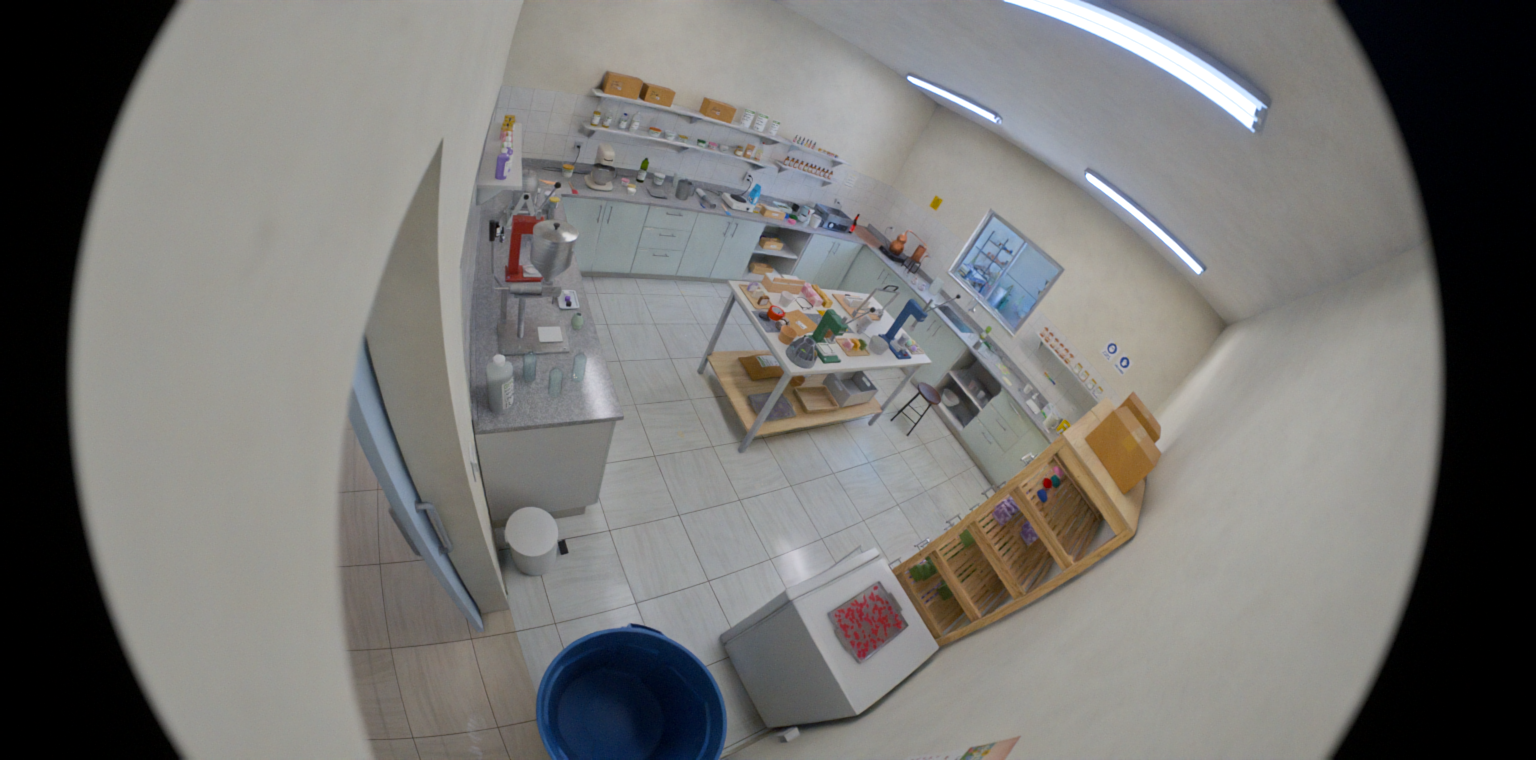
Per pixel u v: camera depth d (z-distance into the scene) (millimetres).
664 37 2871
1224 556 405
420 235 468
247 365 56
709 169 4139
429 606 1452
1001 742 505
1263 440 526
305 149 73
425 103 249
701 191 4006
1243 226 845
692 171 4069
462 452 825
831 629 1434
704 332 3928
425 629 1363
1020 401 3736
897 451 3815
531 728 1289
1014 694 676
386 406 622
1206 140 679
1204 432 1084
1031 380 4115
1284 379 560
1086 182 2890
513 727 1252
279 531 63
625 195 3391
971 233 4573
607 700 1526
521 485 1765
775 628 1570
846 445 3588
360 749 55
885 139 4780
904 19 1846
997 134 4025
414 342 577
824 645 1373
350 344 152
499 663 1445
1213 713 158
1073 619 829
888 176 5298
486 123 1463
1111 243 3192
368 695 961
